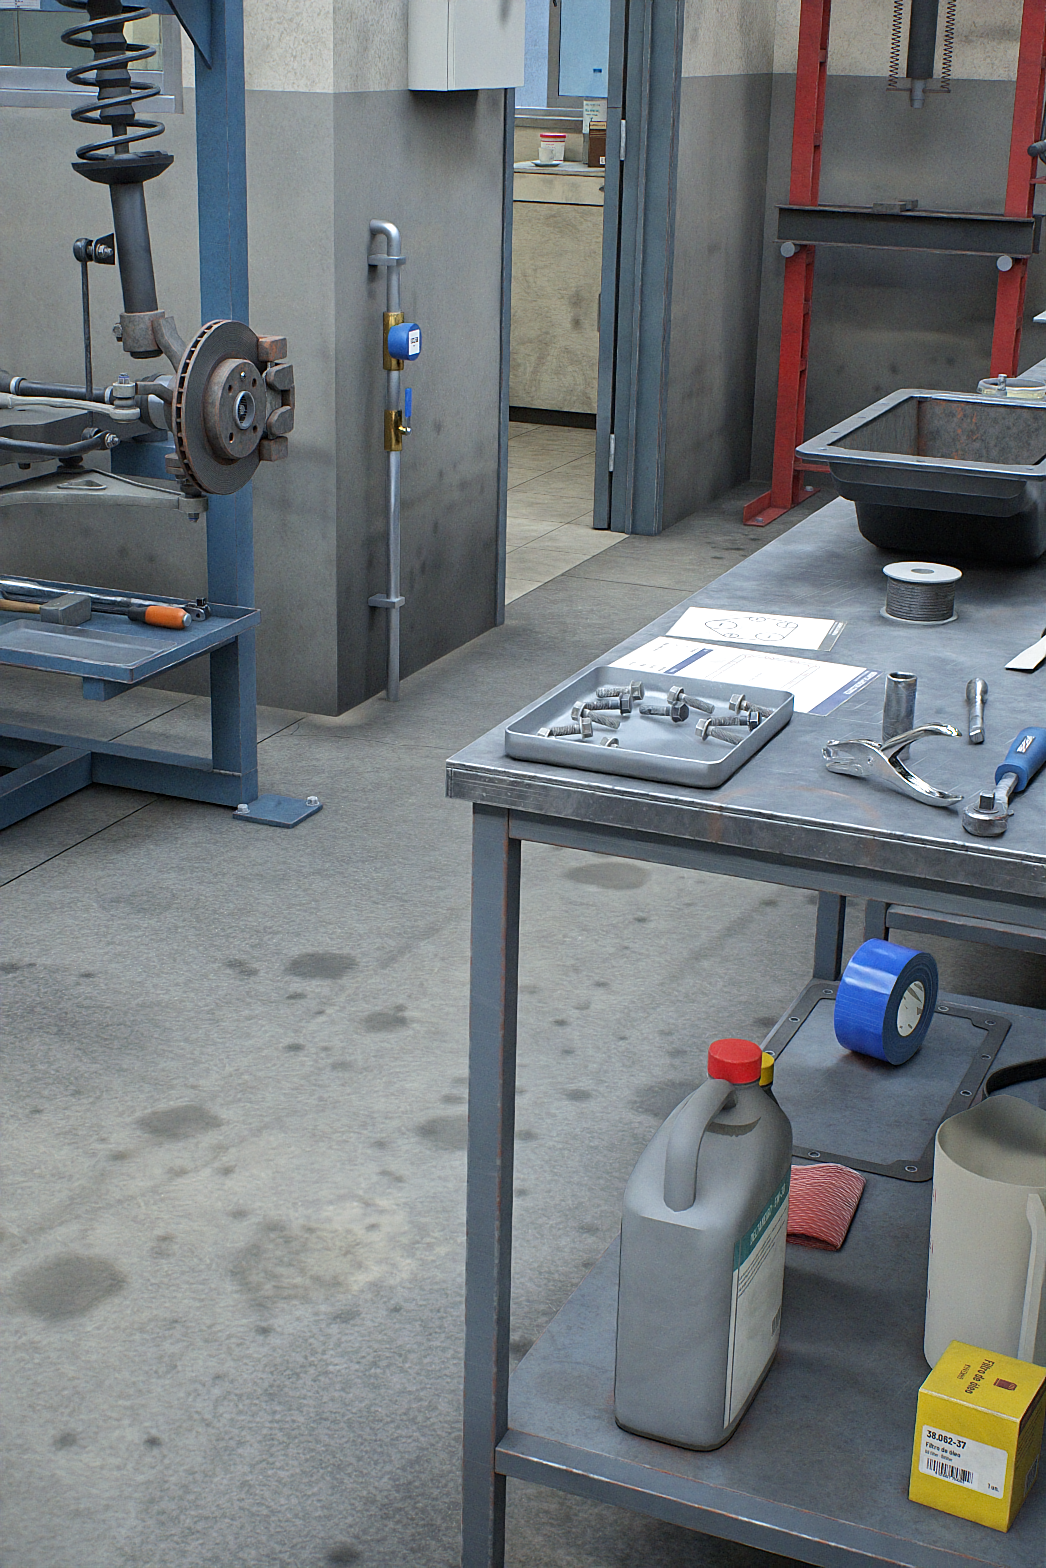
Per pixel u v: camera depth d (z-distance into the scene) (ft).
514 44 14.727
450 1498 6.917
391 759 13.742
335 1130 9.173
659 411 19.439
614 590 17.918
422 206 14.567
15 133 14.190
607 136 18.855
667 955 10.963
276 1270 8.144
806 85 19.720
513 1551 6.685
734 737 5.455
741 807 5.079
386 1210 8.570
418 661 15.586
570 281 24.285
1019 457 7.990
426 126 14.445
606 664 6.172
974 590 7.076
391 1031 10.076
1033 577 7.261
